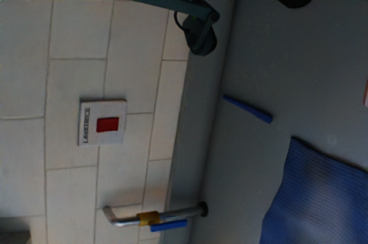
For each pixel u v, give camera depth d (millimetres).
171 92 762
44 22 600
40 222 733
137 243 871
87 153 727
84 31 638
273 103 652
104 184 770
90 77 675
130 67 703
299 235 601
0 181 662
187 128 786
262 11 662
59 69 643
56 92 655
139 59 705
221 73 774
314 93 572
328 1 534
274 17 637
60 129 684
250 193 713
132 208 825
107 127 708
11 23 574
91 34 646
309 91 580
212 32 587
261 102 679
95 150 733
